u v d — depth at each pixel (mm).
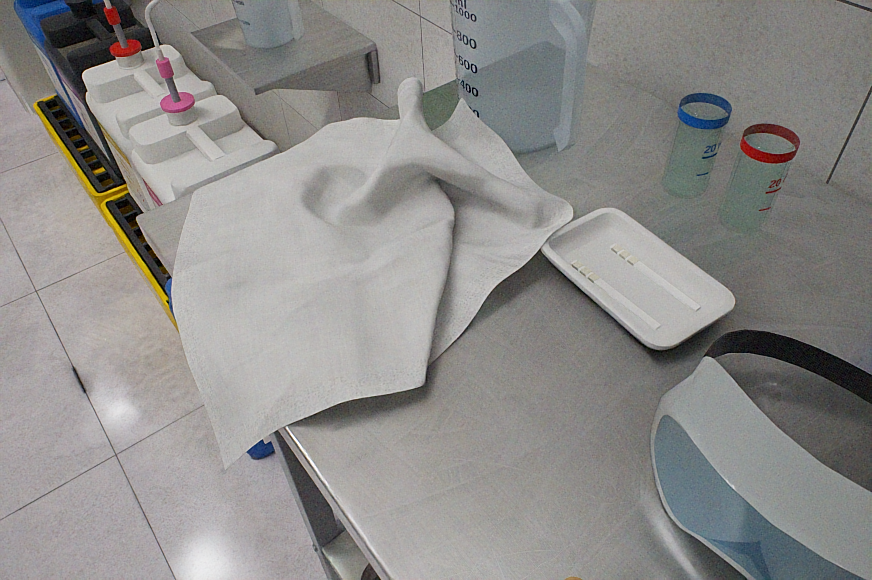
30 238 1903
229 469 1384
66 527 1314
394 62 1094
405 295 467
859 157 559
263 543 1275
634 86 671
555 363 443
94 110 1567
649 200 551
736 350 423
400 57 1071
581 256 504
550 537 364
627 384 429
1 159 2172
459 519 373
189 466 1393
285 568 1242
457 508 377
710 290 463
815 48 546
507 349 452
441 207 528
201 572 1243
